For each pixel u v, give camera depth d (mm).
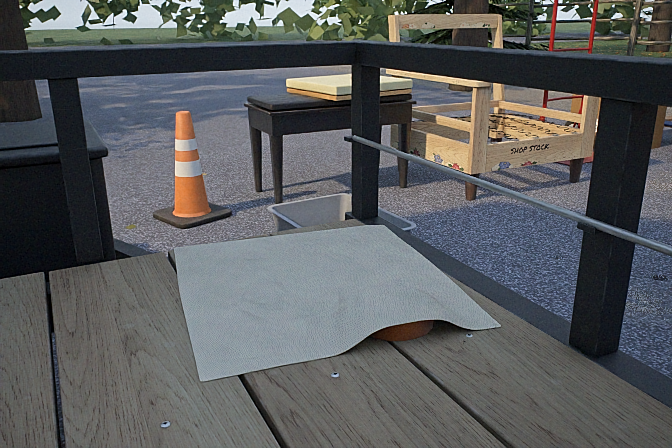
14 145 1019
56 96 873
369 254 979
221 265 942
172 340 728
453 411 592
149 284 881
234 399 614
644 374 654
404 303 754
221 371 661
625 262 657
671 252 556
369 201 1155
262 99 2725
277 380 645
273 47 993
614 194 625
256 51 982
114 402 611
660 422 572
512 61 721
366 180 1138
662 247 564
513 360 677
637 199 635
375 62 1009
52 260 1057
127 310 803
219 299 828
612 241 637
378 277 892
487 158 2749
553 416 582
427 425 572
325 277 894
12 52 829
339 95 2649
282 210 2358
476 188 2811
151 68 916
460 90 6944
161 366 674
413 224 2116
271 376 652
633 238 591
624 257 654
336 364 673
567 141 2949
